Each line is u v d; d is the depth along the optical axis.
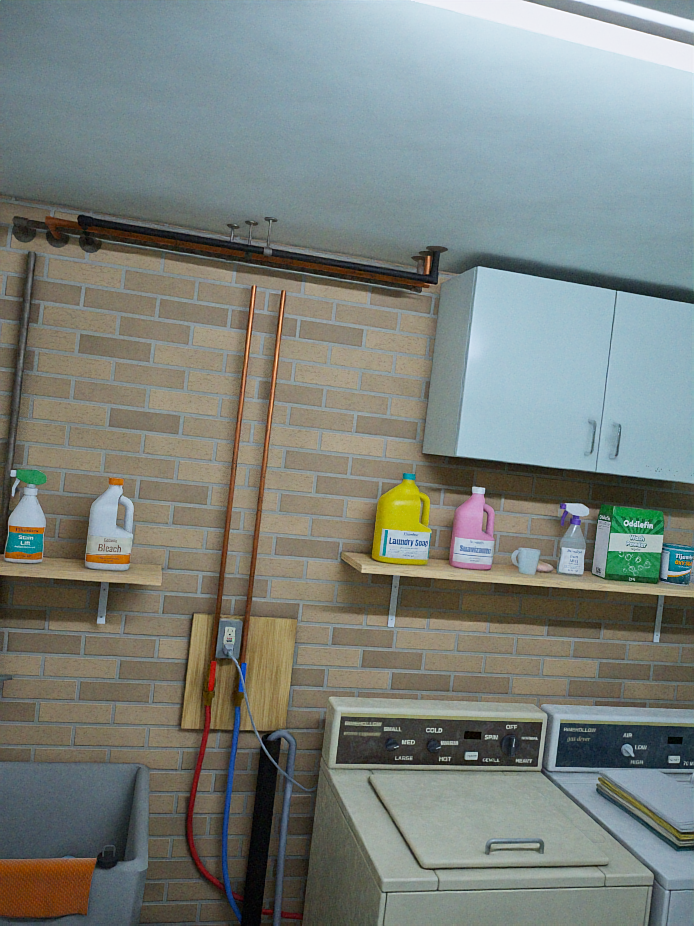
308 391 2.483
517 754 2.450
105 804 2.298
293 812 2.522
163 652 2.408
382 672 2.574
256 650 2.452
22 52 1.344
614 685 2.776
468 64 1.215
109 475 2.352
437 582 2.607
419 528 2.385
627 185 1.640
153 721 2.409
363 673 2.559
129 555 2.210
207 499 2.422
